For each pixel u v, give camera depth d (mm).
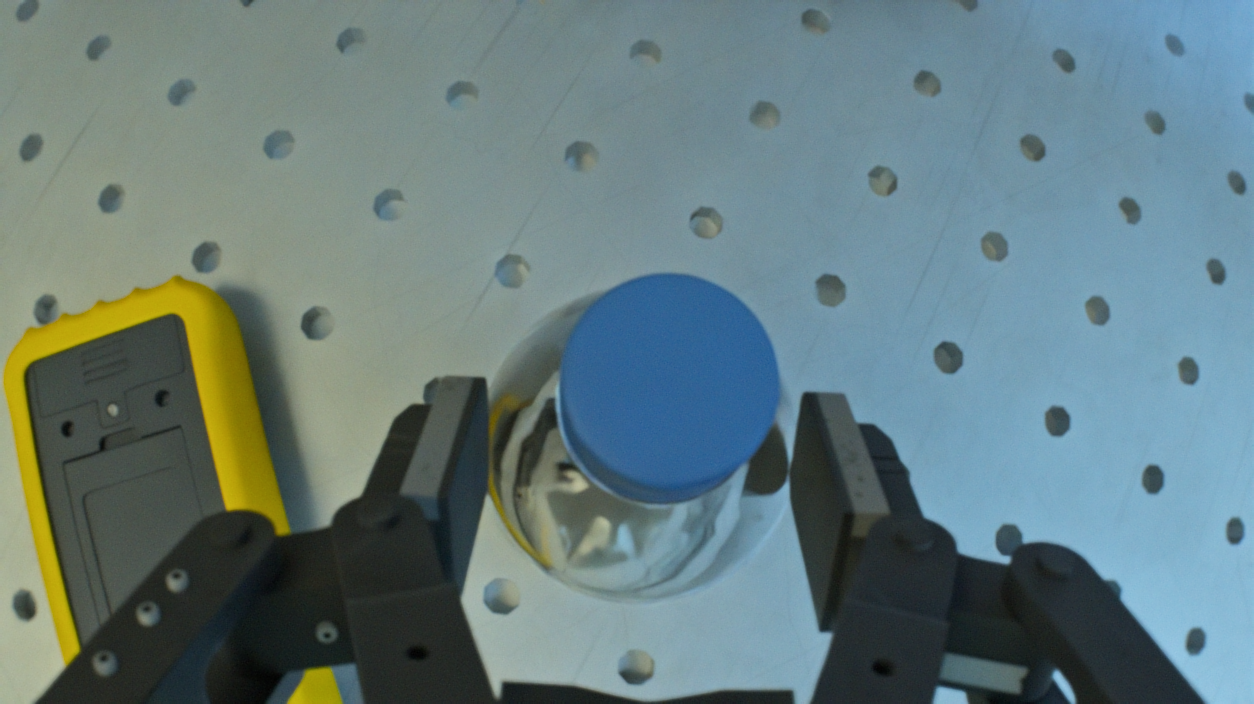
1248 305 364
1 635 288
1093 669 96
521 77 350
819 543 139
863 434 152
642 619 315
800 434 159
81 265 319
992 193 360
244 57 342
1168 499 342
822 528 138
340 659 117
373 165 338
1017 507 335
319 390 320
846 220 351
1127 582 333
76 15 339
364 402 321
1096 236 361
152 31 341
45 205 322
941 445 337
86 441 278
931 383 341
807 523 149
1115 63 381
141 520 276
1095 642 100
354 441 318
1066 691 323
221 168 332
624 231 342
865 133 359
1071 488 339
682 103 354
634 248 341
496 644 309
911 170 358
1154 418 348
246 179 332
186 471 280
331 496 313
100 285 319
